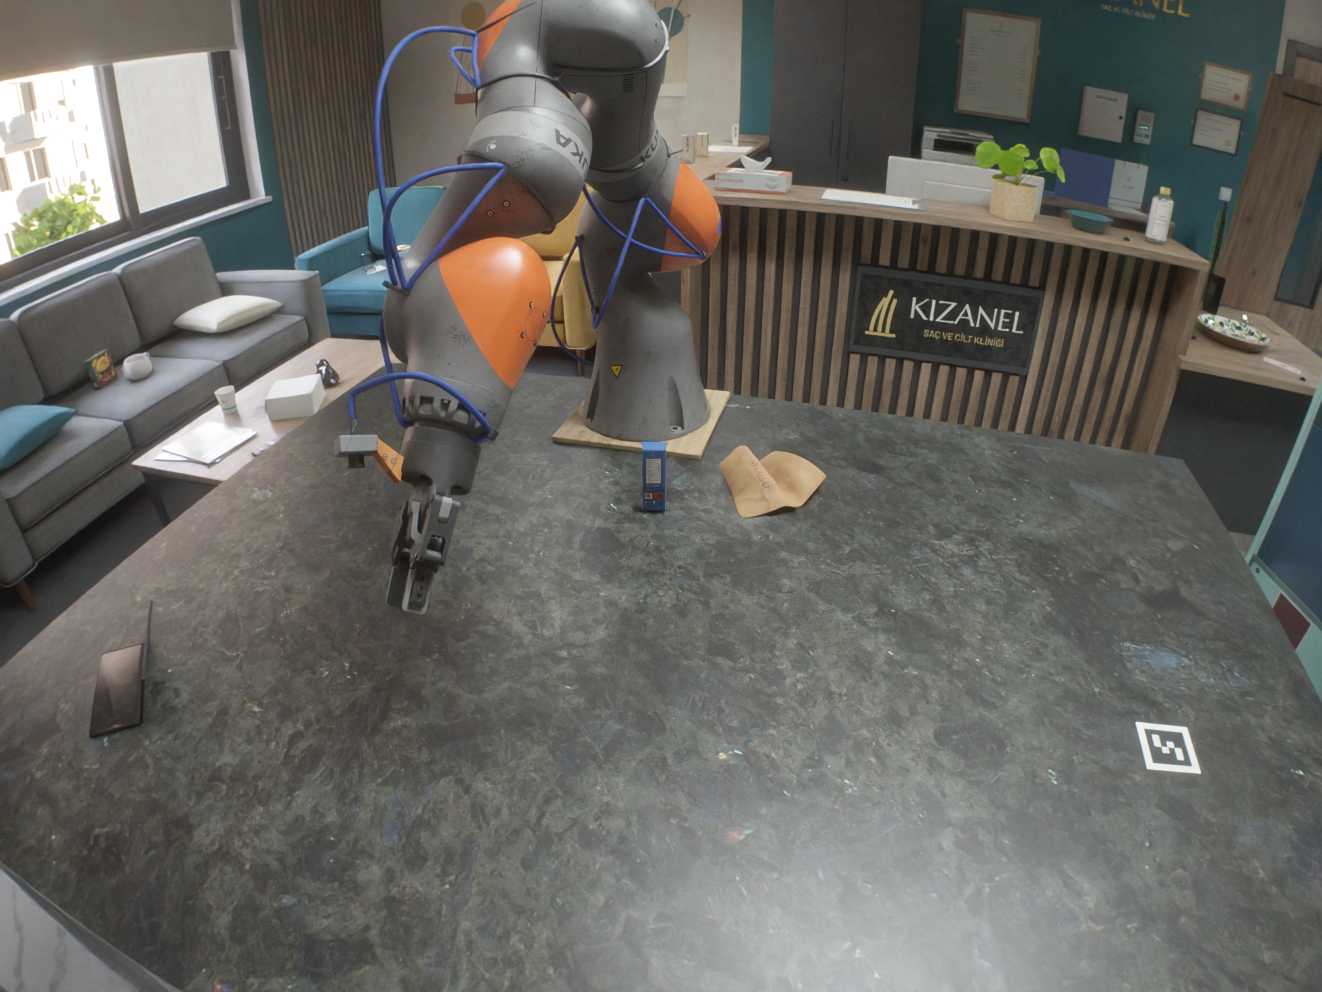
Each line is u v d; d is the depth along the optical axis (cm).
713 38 398.8
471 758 72.3
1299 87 192.5
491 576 98.2
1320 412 104.7
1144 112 352.2
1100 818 64.1
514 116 68.5
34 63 214.0
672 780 70.7
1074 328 218.4
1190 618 89.1
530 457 126.0
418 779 69.6
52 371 234.4
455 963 53.3
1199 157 356.6
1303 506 110.2
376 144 59.8
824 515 111.3
